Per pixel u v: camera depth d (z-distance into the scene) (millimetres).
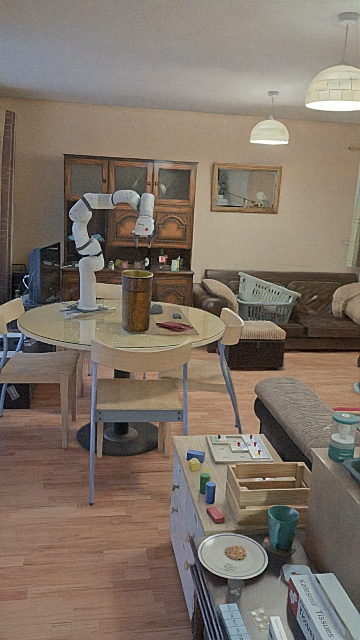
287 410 2284
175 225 5524
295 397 2390
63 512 2618
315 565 1643
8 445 3252
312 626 1265
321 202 6088
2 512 2594
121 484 2888
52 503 2686
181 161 5385
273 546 1616
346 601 1327
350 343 5516
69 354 3458
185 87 4341
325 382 4646
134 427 3543
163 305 3729
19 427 3497
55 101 5413
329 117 5572
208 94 4601
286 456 2193
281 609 1386
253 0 2318
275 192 5954
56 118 5450
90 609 2031
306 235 6149
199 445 2262
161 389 2973
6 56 3599
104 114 5513
